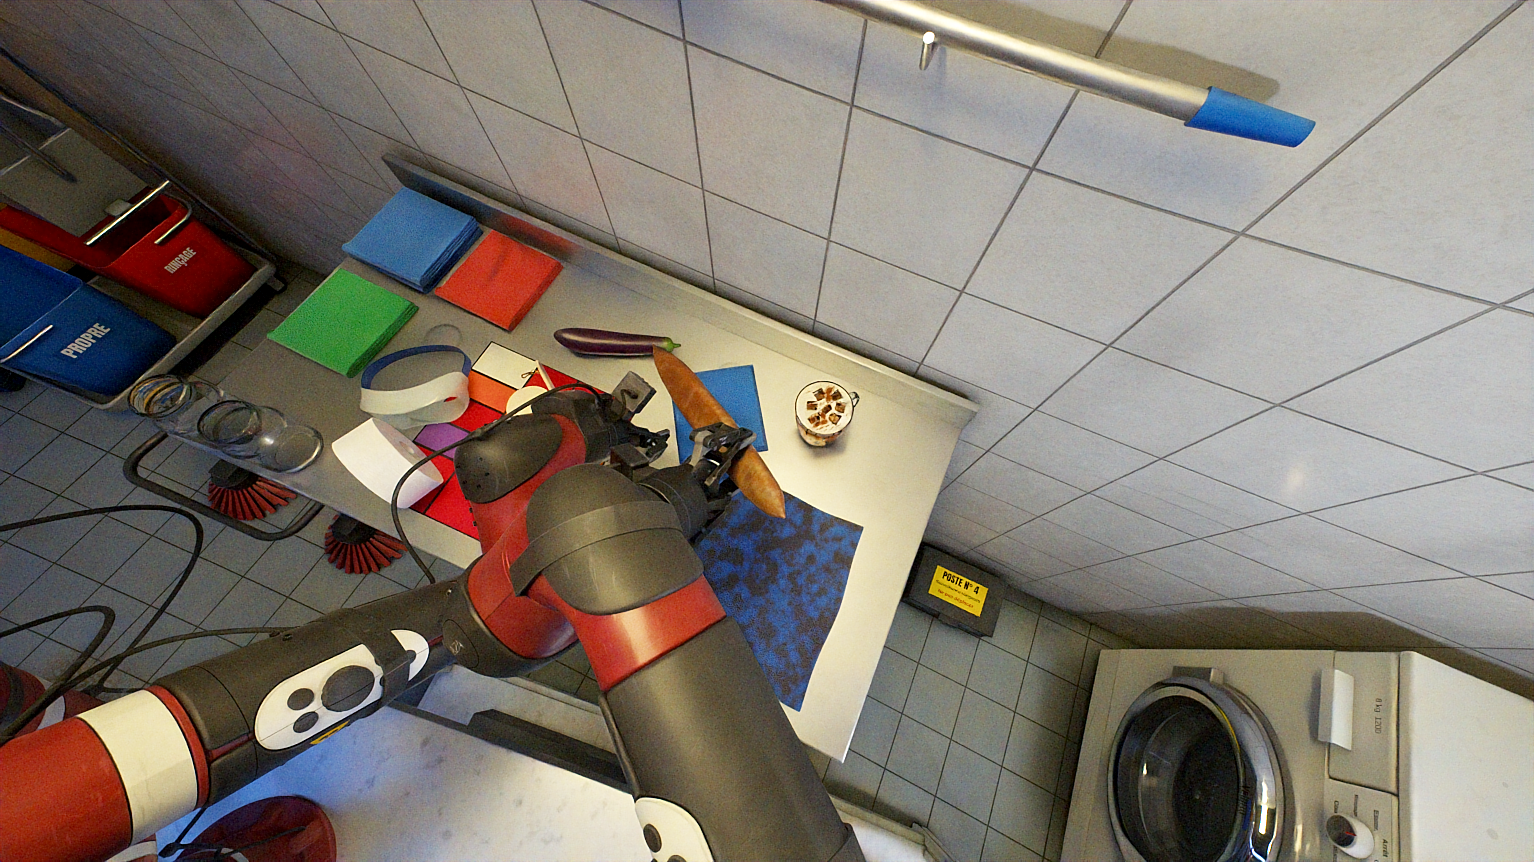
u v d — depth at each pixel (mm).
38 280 1822
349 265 1101
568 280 1109
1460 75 418
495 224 1120
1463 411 633
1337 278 559
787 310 989
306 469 957
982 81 531
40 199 1567
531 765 901
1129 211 579
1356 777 963
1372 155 470
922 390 961
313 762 899
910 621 1764
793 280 907
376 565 1761
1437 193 477
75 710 588
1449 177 466
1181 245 588
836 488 974
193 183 1842
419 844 865
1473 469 693
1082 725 1679
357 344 1020
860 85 583
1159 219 574
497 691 1524
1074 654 1748
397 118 1017
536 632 359
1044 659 1740
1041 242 650
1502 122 431
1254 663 1218
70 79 1534
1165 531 1097
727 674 294
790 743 298
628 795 890
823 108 623
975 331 826
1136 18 451
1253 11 425
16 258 1762
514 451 582
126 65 1321
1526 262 497
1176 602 1364
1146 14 447
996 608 1693
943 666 1721
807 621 892
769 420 1016
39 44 1430
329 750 905
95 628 1702
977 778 1621
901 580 921
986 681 1711
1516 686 1064
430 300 1081
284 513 1827
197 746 389
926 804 1594
